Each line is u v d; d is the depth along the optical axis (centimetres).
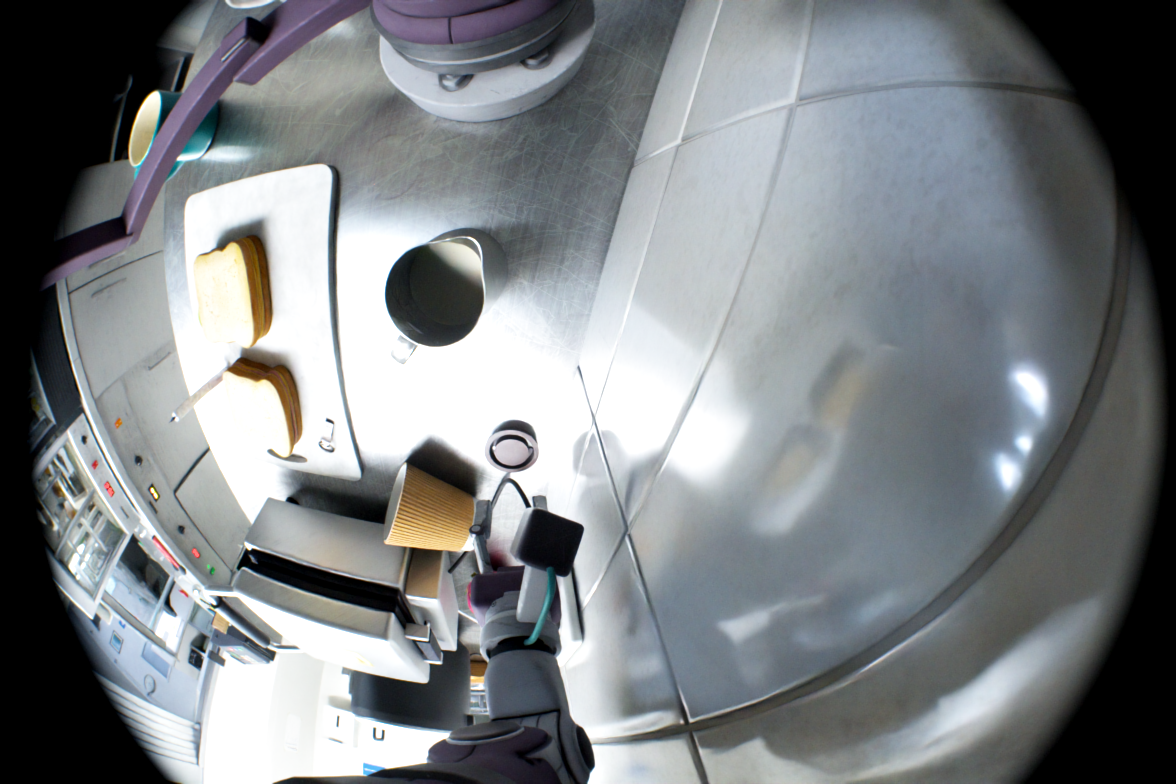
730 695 6.6
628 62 17.8
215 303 15.6
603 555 18.7
